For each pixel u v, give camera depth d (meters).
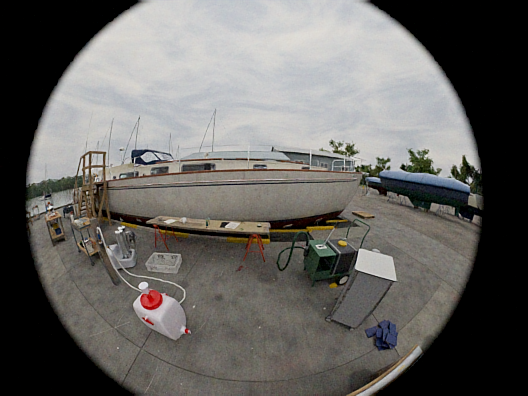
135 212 2.999
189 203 2.859
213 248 2.705
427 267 0.905
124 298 0.901
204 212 2.969
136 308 0.613
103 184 2.519
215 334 0.884
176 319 0.791
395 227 3.319
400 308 0.626
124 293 0.979
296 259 2.369
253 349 0.741
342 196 3.952
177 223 2.348
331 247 1.675
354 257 1.494
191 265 2.042
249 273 1.990
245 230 2.238
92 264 1.052
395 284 1.082
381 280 0.629
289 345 0.763
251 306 1.330
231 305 1.327
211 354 0.632
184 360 0.482
